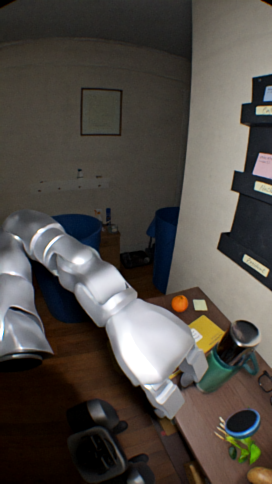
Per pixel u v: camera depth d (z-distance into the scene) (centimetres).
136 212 225.6
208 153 59.1
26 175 158.8
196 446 21.6
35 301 155.2
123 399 87.1
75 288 19.5
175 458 44.8
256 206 44.6
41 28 72.7
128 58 128.9
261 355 44.4
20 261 20.8
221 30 30.5
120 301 17.6
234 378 35.6
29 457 43.4
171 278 101.7
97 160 179.1
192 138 65.5
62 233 24.0
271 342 41.3
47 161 160.6
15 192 162.0
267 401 27.8
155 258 173.2
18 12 42.7
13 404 69.8
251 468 13.8
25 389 81.5
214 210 62.3
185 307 56.3
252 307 49.3
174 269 97.2
